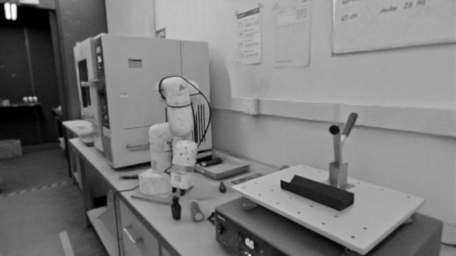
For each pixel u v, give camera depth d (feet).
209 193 3.672
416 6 2.828
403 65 3.022
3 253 6.710
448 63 2.708
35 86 16.442
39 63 16.435
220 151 5.826
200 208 3.247
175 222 2.938
